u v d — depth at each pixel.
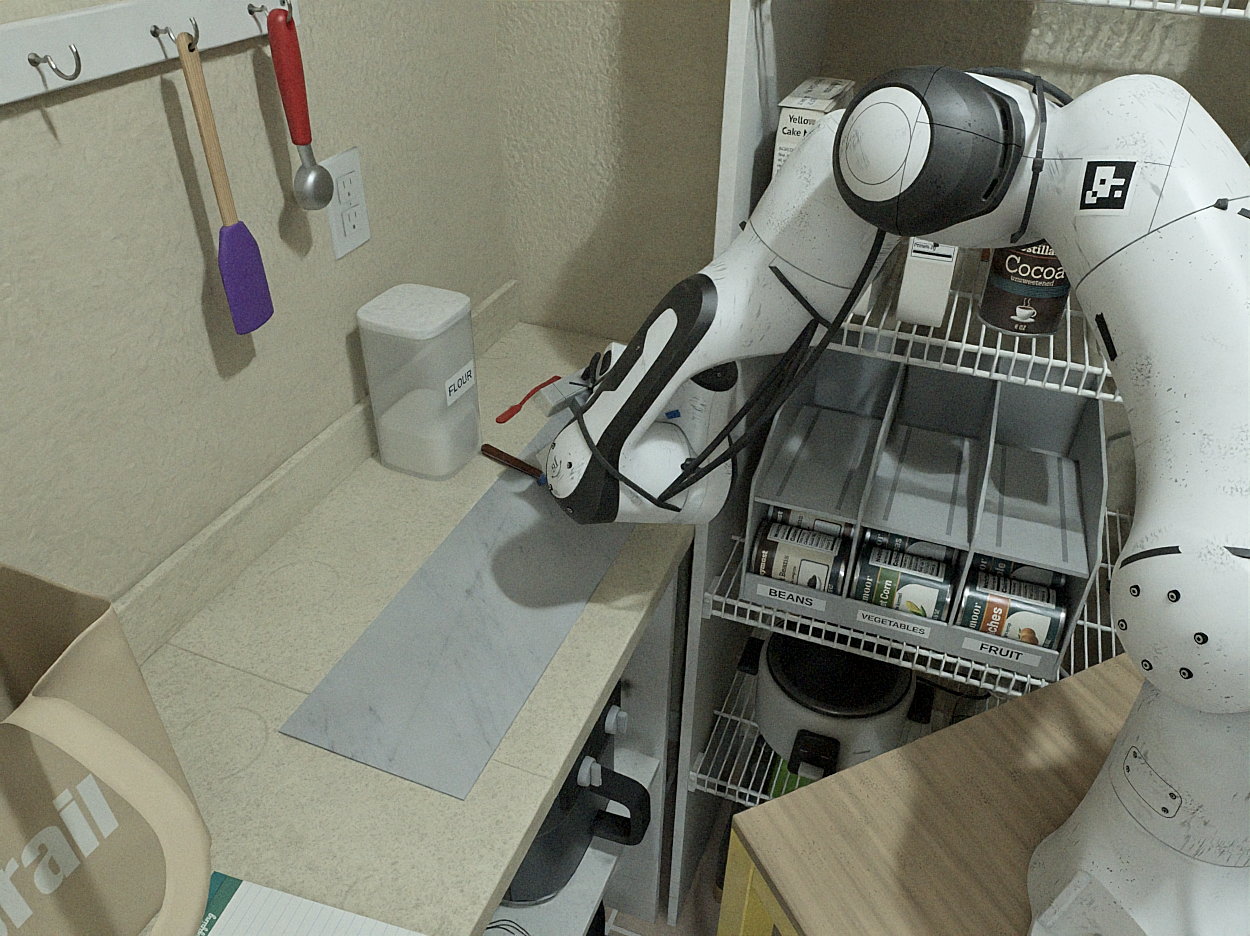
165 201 0.834
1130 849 0.586
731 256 0.738
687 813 1.460
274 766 0.815
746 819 0.736
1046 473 1.169
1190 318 0.479
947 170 0.540
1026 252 0.850
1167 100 0.506
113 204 0.783
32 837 0.582
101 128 0.755
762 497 1.080
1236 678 0.420
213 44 0.823
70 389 0.784
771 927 0.803
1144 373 0.501
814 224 0.681
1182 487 0.461
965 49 1.099
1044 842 0.706
